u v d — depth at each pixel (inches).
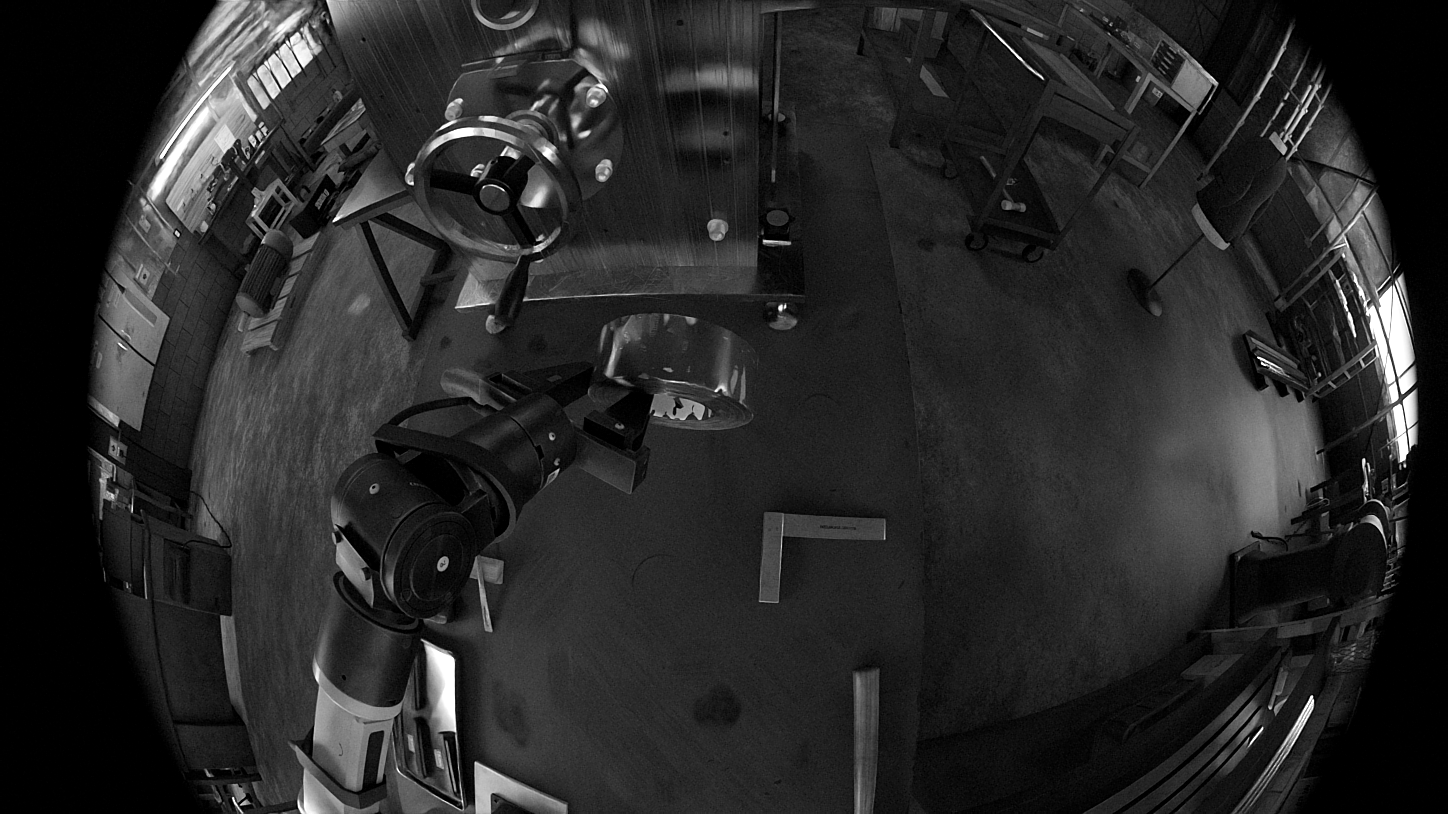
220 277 54.33
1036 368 49.66
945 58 67.84
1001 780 27.98
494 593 18.29
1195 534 40.24
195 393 47.61
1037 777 27.43
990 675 37.12
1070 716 29.60
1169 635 35.44
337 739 3.56
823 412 21.53
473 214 15.65
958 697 36.55
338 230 65.55
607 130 12.16
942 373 49.25
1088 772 16.62
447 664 16.61
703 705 16.81
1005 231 51.10
